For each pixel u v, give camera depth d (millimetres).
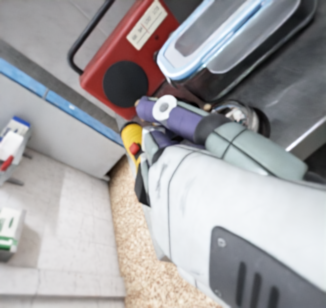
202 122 98
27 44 438
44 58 462
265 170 69
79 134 1788
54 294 1032
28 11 409
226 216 66
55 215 1415
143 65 390
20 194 1335
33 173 1545
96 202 1837
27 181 1451
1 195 1236
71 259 1266
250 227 61
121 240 1616
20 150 1316
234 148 78
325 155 502
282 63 243
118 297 1302
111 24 468
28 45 439
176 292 1117
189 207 77
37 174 1567
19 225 1095
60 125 1688
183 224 82
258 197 62
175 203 83
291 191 60
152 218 104
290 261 52
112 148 1983
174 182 82
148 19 355
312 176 69
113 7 452
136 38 361
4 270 951
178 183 81
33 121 1599
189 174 80
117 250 1591
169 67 258
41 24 427
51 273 1092
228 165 75
